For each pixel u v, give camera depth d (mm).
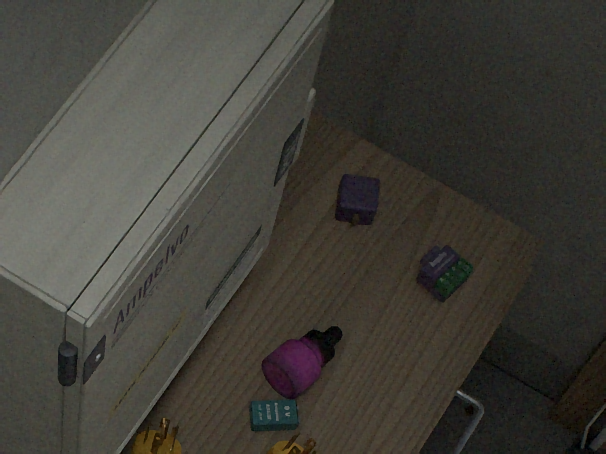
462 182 2201
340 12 1588
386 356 1572
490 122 2064
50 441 1136
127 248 955
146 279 997
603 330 2290
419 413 1549
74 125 987
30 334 994
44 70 932
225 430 1533
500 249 1625
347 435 1537
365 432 1539
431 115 2123
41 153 978
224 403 1544
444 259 1582
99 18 967
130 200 968
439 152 2177
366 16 1721
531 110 1999
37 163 975
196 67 1008
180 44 1015
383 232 1627
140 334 1074
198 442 1527
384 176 1653
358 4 1646
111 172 975
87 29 959
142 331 1074
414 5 1957
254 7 1028
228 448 1526
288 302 1591
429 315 1592
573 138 1996
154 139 986
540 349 2425
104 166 977
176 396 1545
